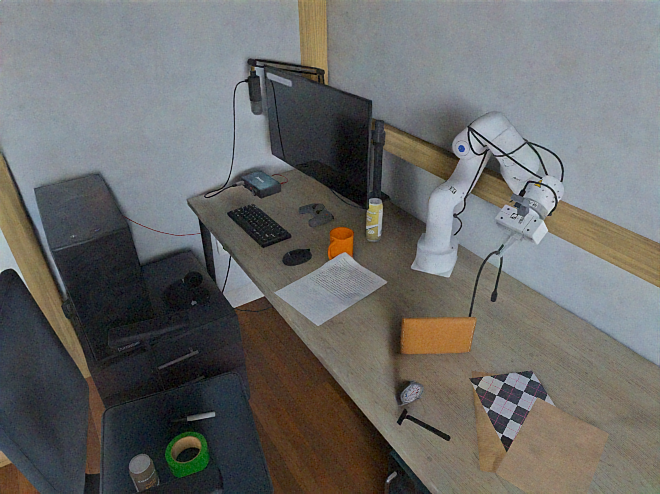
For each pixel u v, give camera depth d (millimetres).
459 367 1234
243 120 2125
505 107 1413
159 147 1978
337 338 1330
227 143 2134
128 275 1480
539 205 1221
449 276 1552
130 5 1691
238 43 1957
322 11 1990
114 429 1418
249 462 1327
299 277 1567
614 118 1160
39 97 1671
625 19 1072
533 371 1218
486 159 1443
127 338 1428
